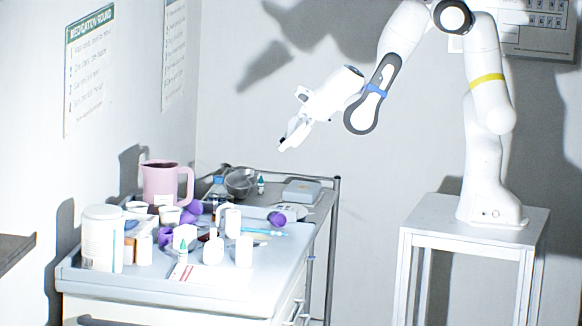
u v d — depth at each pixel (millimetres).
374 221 5327
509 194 4295
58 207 3816
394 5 5103
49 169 3709
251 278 3817
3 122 3338
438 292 5357
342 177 5303
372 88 4128
